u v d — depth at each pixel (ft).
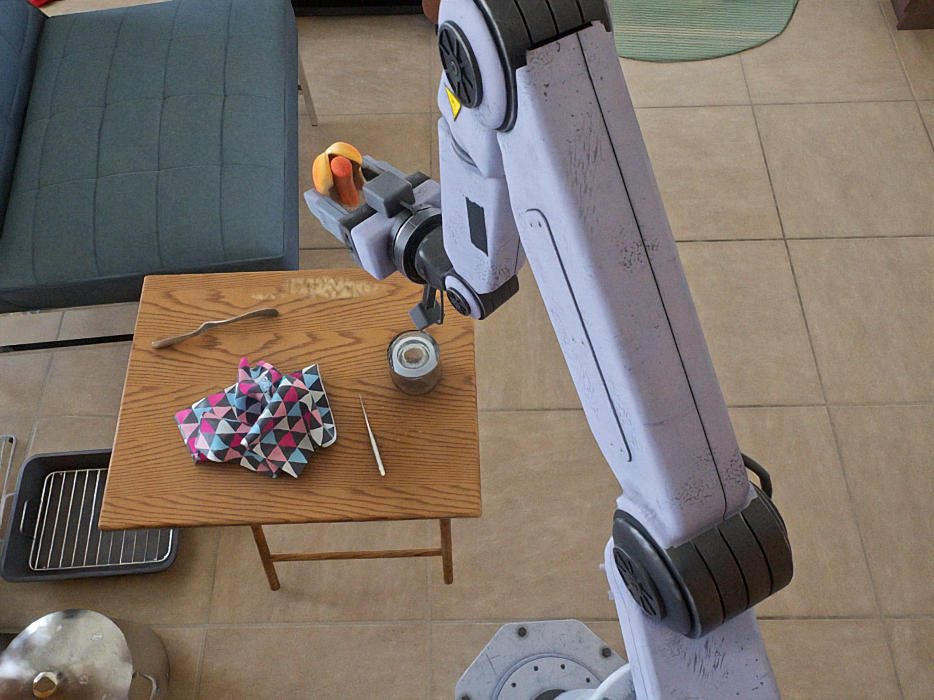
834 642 4.664
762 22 7.080
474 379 3.150
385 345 3.225
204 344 3.242
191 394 3.138
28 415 5.437
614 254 1.063
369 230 2.036
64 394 5.507
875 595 4.783
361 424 3.064
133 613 4.811
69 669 4.009
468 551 4.946
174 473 2.985
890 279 5.822
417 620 4.759
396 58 6.983
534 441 5.280
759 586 1.245
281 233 4.437
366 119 6.654
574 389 5.453
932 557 4.883
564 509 5.060
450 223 1.672
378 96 6.774
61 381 5.554
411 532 5.009
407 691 4.578
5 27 4.891
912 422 5.297
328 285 3.366
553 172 1.024
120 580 4.905
